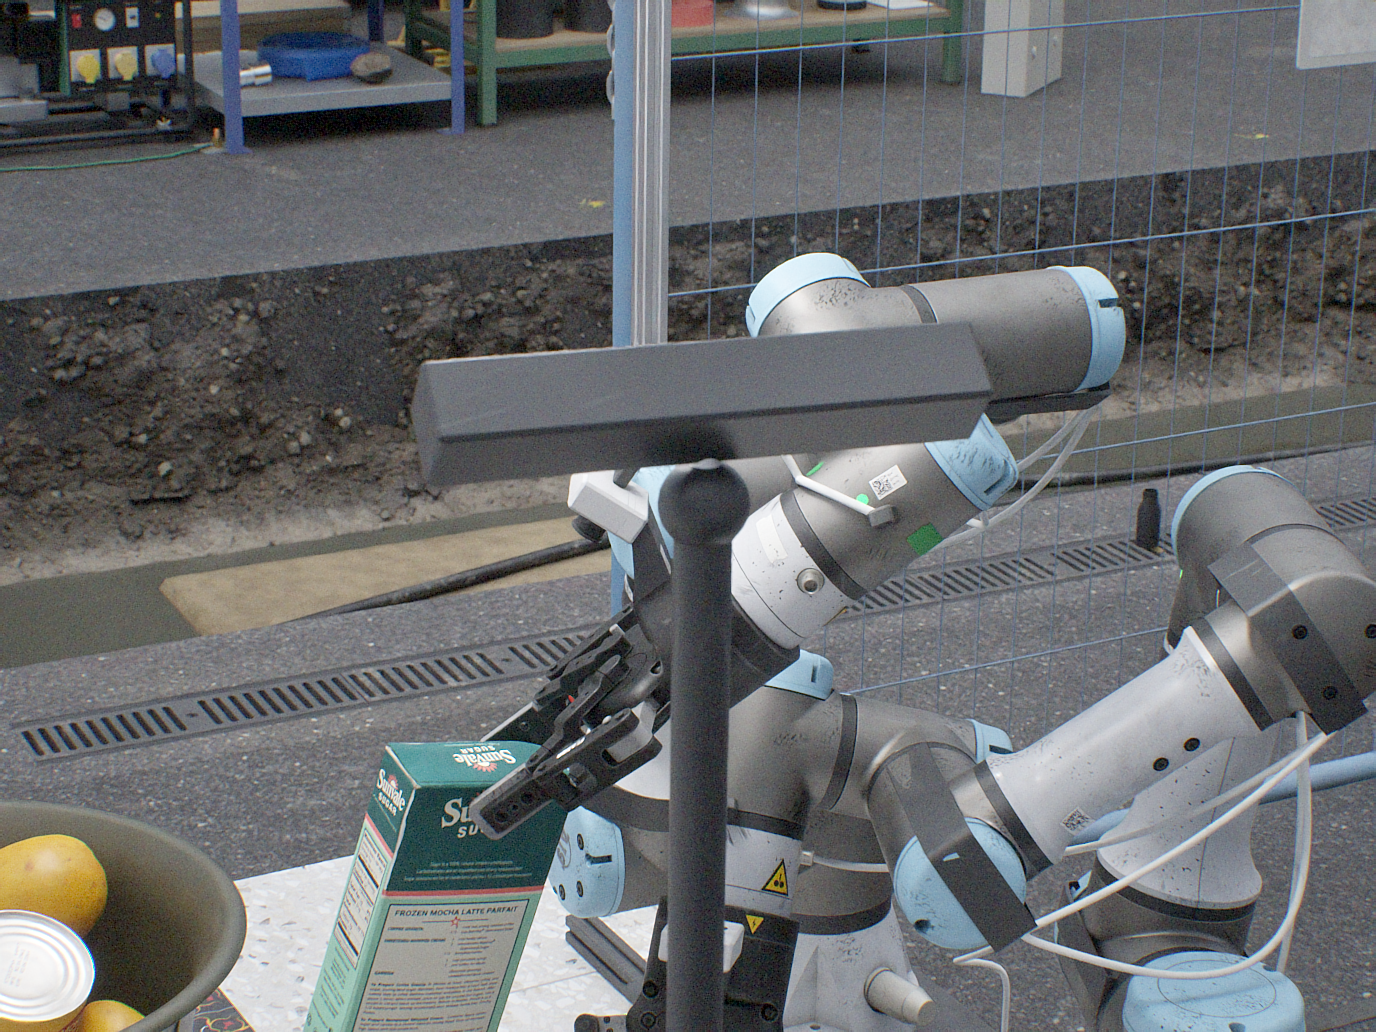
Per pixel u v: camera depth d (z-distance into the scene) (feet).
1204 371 25.736
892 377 2.886
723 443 2.862
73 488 21.572
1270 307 26.162
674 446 2.846
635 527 4.561
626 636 4.806
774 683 5.072
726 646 2.948
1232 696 4.732
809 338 2.891
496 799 4.661
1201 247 25.660
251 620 20.225
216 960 4.920
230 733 14.087
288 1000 6.378
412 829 4.669
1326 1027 11.608
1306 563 4.737
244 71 25.762
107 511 21.628
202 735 14.063
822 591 4.555
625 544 5.344
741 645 4.565
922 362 2.904
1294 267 26.251
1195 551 5.058
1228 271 25.822
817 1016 6.005
